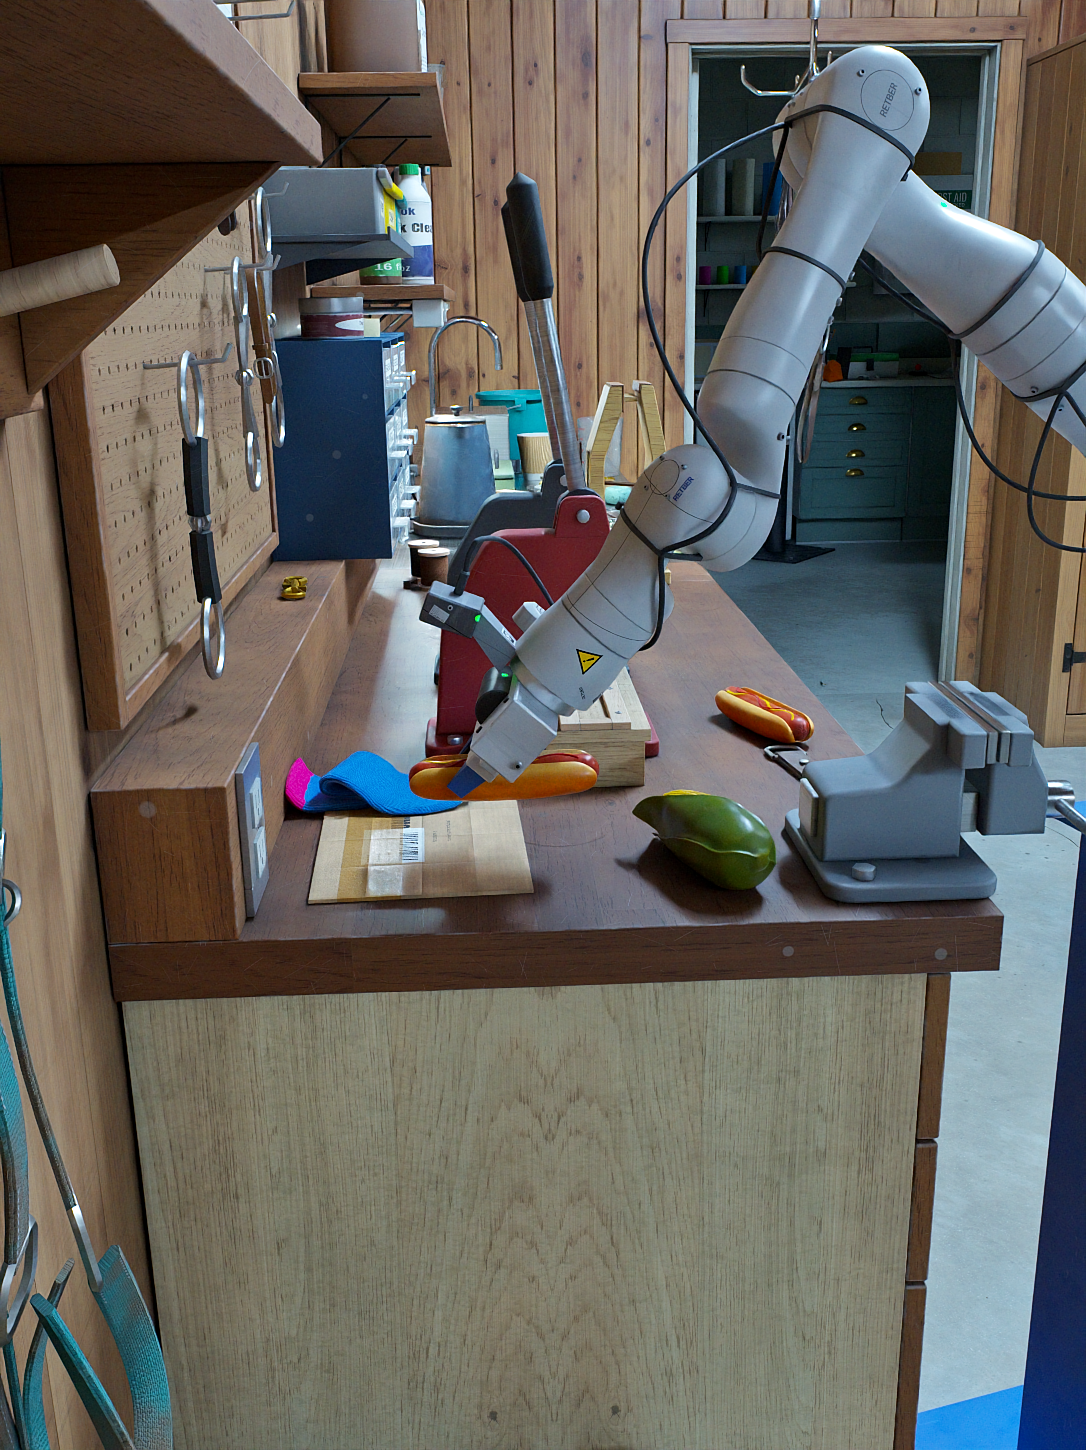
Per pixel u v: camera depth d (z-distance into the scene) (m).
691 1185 1.060
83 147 0.669
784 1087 1.039
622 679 1.417
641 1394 1.115
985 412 4.523
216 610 1.133
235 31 0.497
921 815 1.044
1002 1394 1.730
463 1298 1.081
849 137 0.986
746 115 7.713
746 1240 1.077
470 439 2.628
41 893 0.839
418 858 1.103
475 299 4.370
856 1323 1.104
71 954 0.897
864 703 4.752
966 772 1.090
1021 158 4.297
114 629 0.923
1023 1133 2.291
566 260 4.346
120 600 0.959
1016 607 4.441
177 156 0.714
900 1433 1.141
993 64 4.256
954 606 4.751
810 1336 1.106
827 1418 1.130
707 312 8.012
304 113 0.694
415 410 4.459
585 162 4.264
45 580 0.863
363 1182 1.046
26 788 0.817
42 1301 0.578
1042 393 1.092
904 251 1.080
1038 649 4.273
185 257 1.205
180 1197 1.043
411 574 2.248
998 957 1.003
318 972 0.983
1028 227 4.258
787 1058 1.032
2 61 0.438
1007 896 3.200
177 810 0.943
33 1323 0.805
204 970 0.978
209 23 0.448
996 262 1.057
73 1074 0.893
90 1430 0.906
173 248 0.754
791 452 7.666
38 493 0.854
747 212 7.708
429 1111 1.031
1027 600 4.349
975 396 4.517
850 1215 1.074
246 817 0.983
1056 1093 1.335
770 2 4.157
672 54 4.171
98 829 0.944
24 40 0.405
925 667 5.204
